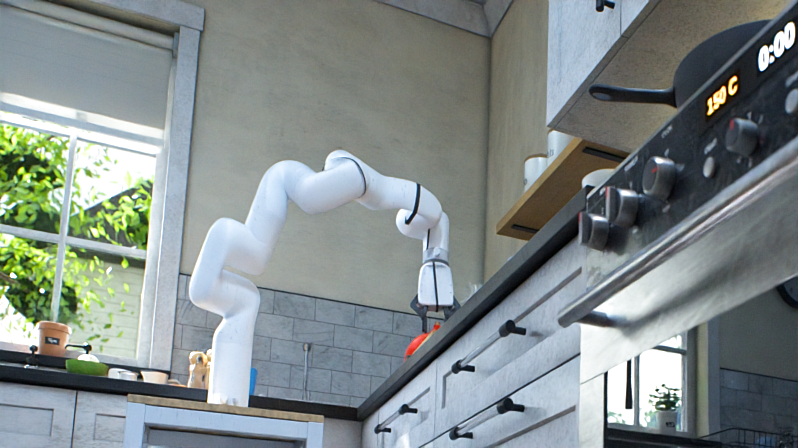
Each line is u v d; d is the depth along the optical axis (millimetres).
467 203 3596
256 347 3133
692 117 956
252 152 3223
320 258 3288
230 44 3238
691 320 914
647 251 892
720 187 894
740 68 875
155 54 3185
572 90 1993
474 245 3585
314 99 3357
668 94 1129
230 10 3255
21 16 3003
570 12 2059
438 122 3583
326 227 3313
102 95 3081
